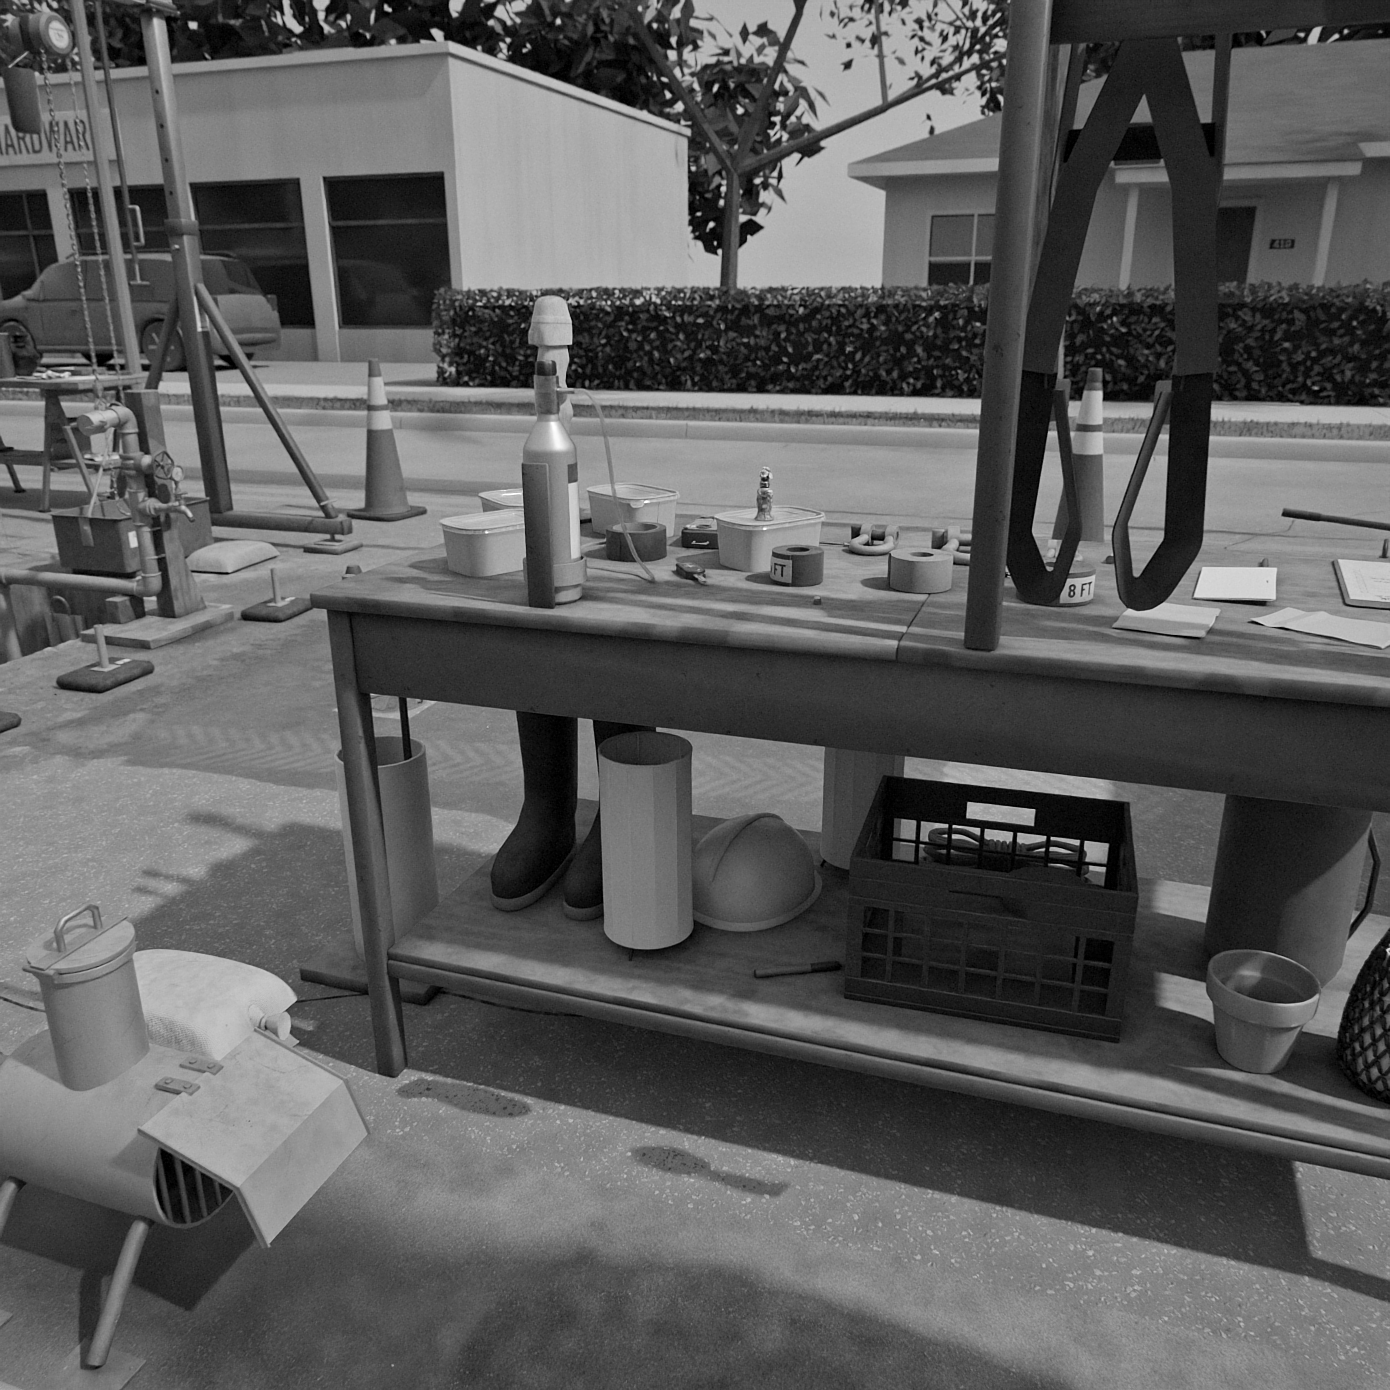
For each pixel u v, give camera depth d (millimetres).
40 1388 1447
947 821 2007
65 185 5145
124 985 1539
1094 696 1428
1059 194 1324
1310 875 1725
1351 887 1751
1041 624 1542
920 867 1699
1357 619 1554
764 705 1577
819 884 2141
